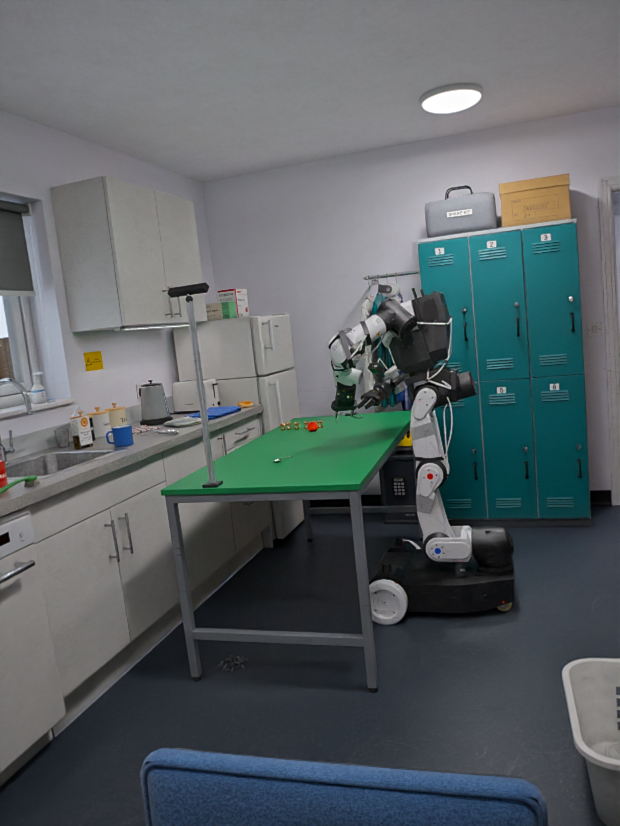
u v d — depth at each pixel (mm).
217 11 2229
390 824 613
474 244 3758
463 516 4044
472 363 3874
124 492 2646
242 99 3119
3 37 2226
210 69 2721
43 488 2152
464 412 3937
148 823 703
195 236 3887
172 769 690
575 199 3962
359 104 3369
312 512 4078
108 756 2130
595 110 3844
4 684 1962
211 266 4792
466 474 3995
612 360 4033
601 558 3342
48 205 3156
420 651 2613
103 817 1844
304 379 4722
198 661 2561
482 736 2037
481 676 2381
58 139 3245
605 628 2623
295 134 3783
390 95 3277
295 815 643
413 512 4234
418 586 2862
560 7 2446
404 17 2421
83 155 3431
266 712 2300
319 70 2859
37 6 2052
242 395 4025
